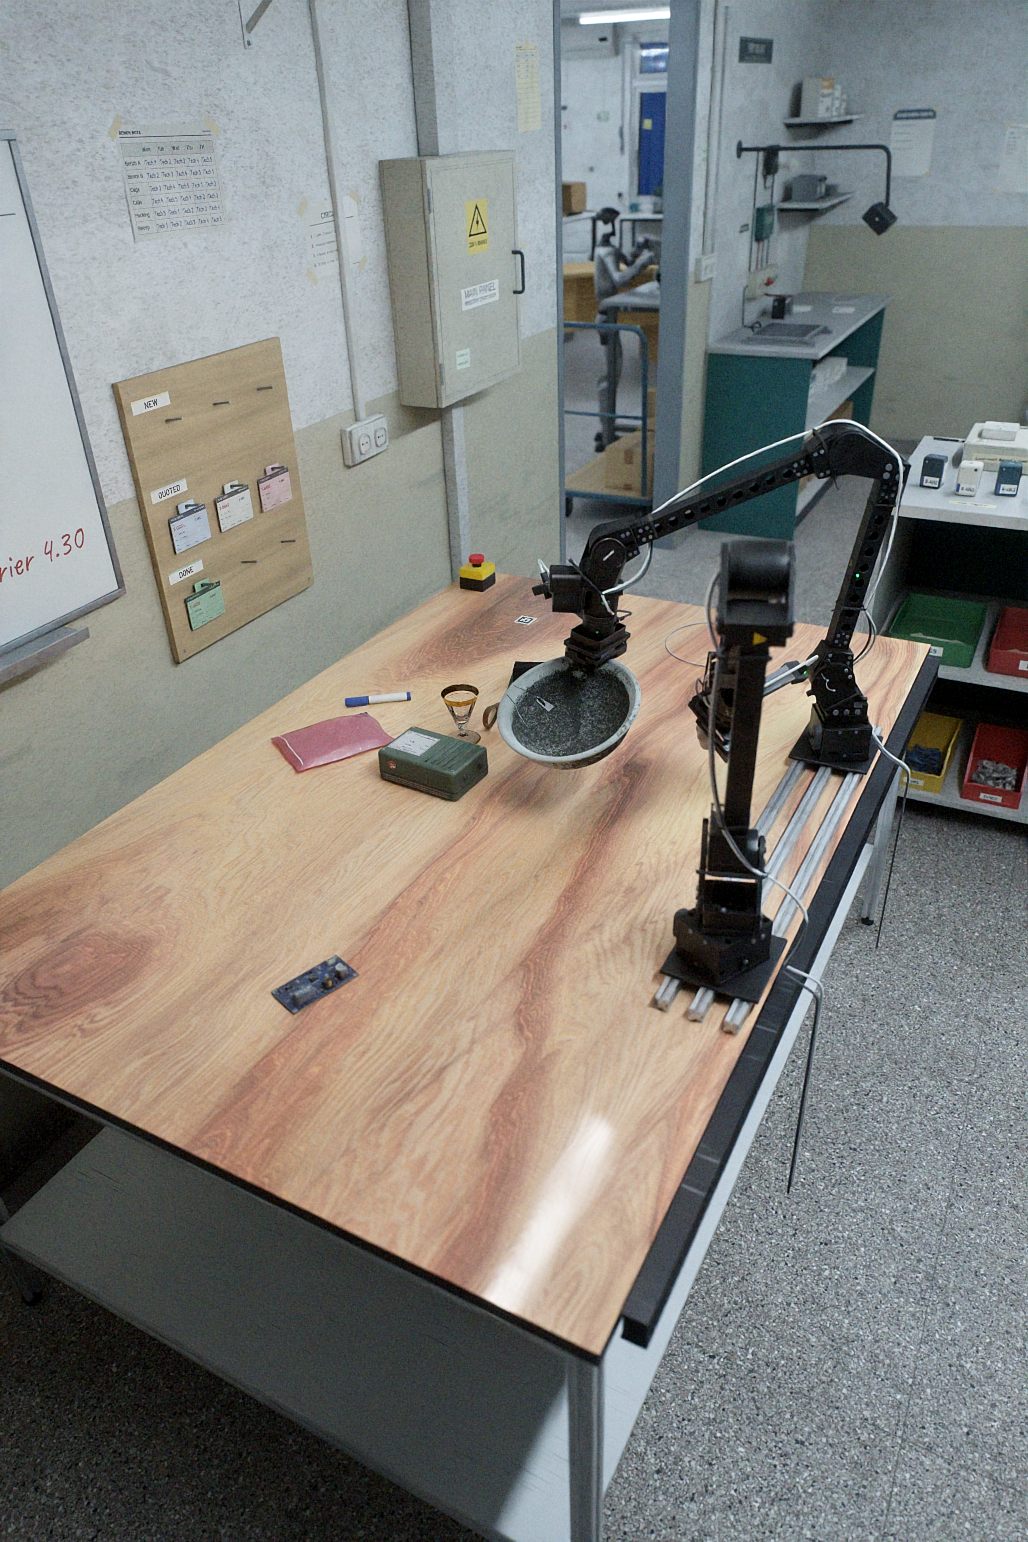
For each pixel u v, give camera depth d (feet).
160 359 6.760
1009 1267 6.331
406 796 6.247
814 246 19.537
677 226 14.279
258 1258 5.742
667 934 5.128
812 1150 7.084
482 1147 4.117
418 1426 4.978
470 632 8.169
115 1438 5.697
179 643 7.374
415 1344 5.309
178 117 6.479
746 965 4.744
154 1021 4.760
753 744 4.210
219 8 6.577
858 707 6.089
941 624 10.087
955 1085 7.500
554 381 11.746
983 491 8.802
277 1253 5.763
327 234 7.896
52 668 6.529
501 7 9.283
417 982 4.910
